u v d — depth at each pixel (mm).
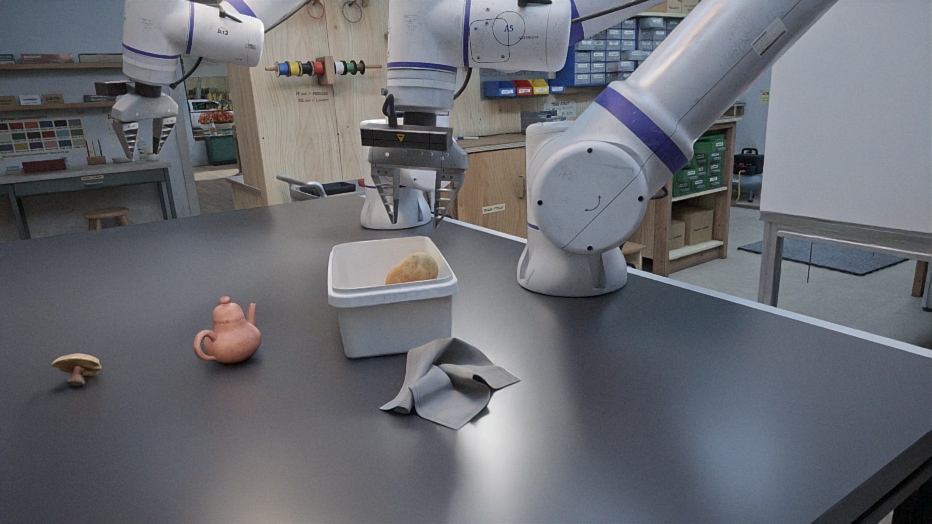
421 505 513
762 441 578
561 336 847
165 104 1242
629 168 775
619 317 905
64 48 4256
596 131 796
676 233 3702
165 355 854
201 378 775
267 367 797
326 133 2693
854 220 1699
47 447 633
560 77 3350
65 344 914
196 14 1144
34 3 4113
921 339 2569
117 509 529
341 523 496
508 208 2738
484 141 2770
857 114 1641
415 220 1600
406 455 586
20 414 706
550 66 811
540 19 772
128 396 737
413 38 789
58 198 4411
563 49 785
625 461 558
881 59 1569
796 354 754
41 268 1377
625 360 763
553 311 943
